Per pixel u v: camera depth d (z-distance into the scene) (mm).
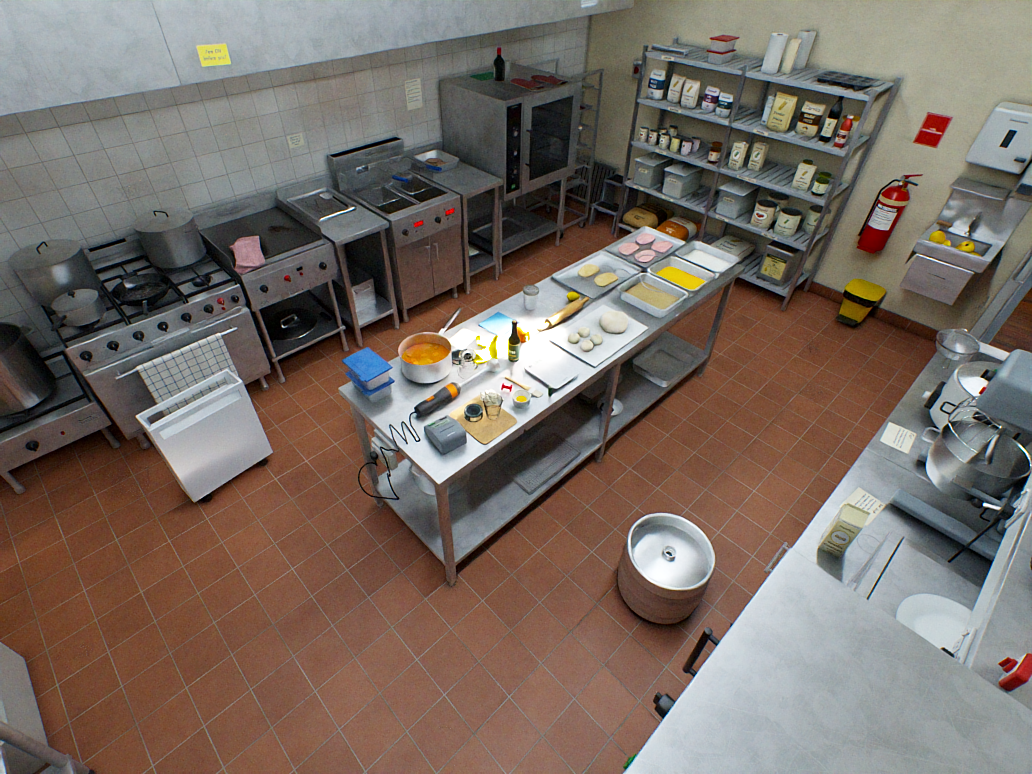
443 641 2546
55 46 1961
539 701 2362
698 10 4426
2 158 2832
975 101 3489
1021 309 4618
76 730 2272
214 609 2651
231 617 2623
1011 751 936
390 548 2902
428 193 4307
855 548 1922
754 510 3099
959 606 1434
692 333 4335
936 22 3454
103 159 3120
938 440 1959
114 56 2083
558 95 4281
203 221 3619
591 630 2589
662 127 4841
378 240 4030
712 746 936
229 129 3490
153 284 3119
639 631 2588
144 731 2270
